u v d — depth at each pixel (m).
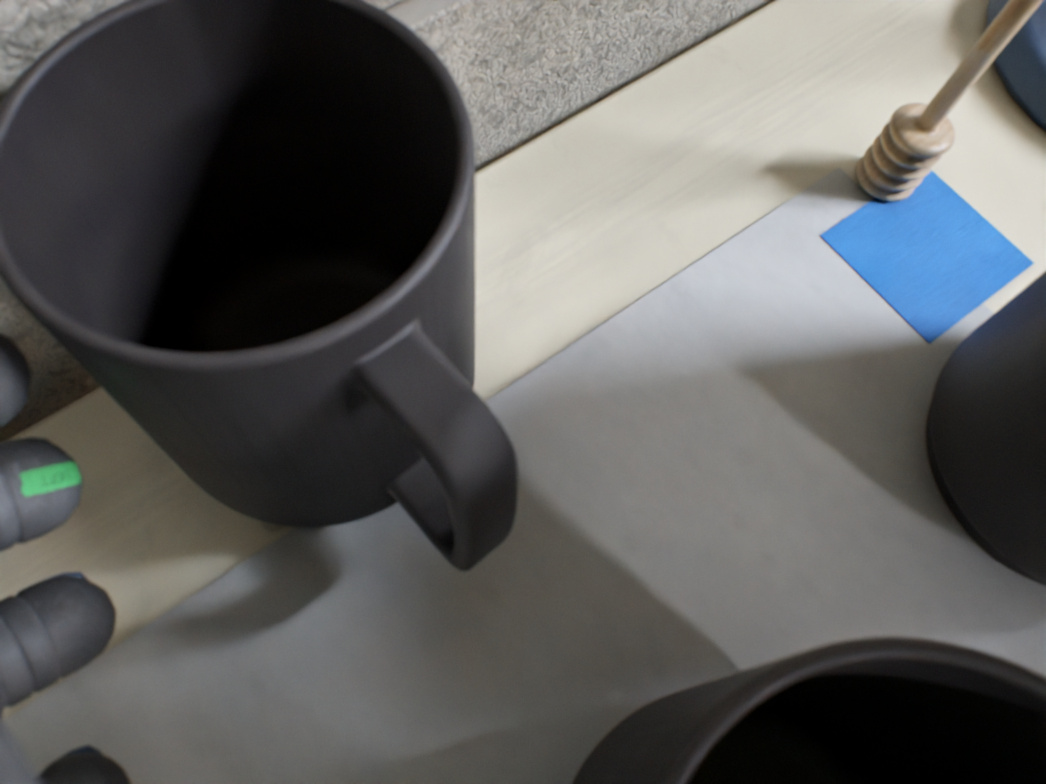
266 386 0.142
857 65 0.310
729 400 0.254
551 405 0.251
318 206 0.232
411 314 0.148
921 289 0.272
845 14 0.320
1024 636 0.231
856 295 0.271
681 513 0.240
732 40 0.312
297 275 0.251
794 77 0.307
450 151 0.170
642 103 0.299
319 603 0.226
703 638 0.227
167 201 0.205
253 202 0.225
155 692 0.215
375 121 0.194
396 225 0.229
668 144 0.292
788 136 0.296
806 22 0.317
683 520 0.239
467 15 0.247
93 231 0.185
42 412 0.268
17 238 0.151
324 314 0.247
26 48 0.174
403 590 0.228
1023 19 0.223
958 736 0.152
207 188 0.212
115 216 0.192
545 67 0.292
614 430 0.249
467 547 0.169
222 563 0.230
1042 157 0.298
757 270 0.273
